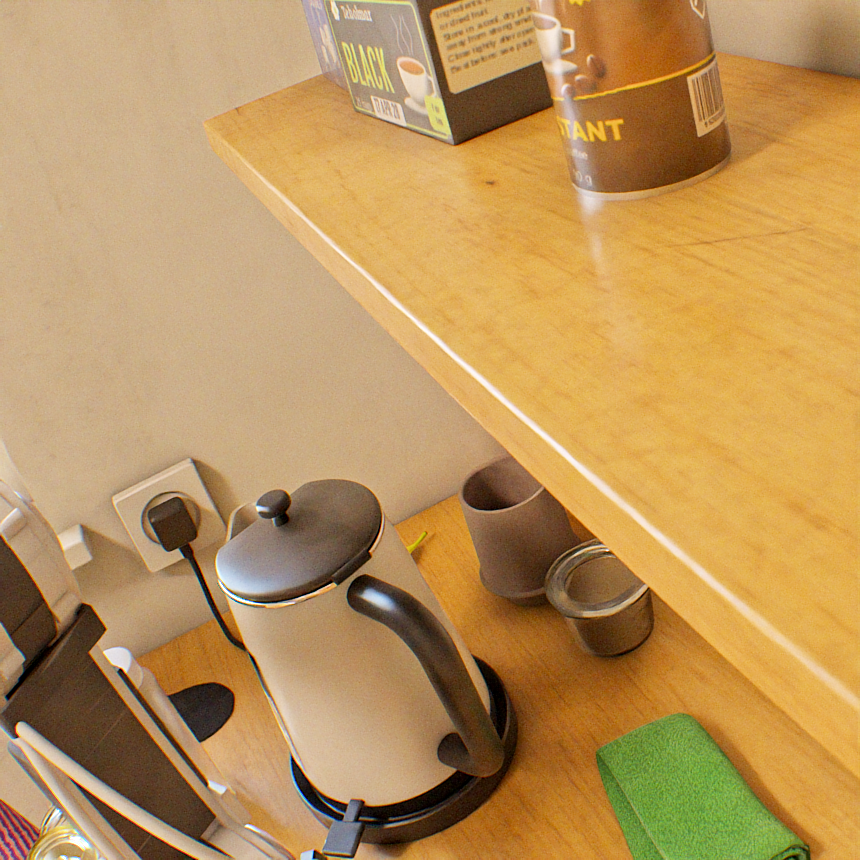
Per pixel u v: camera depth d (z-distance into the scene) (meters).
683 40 0.331
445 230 0.363
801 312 0.264
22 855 0.731
